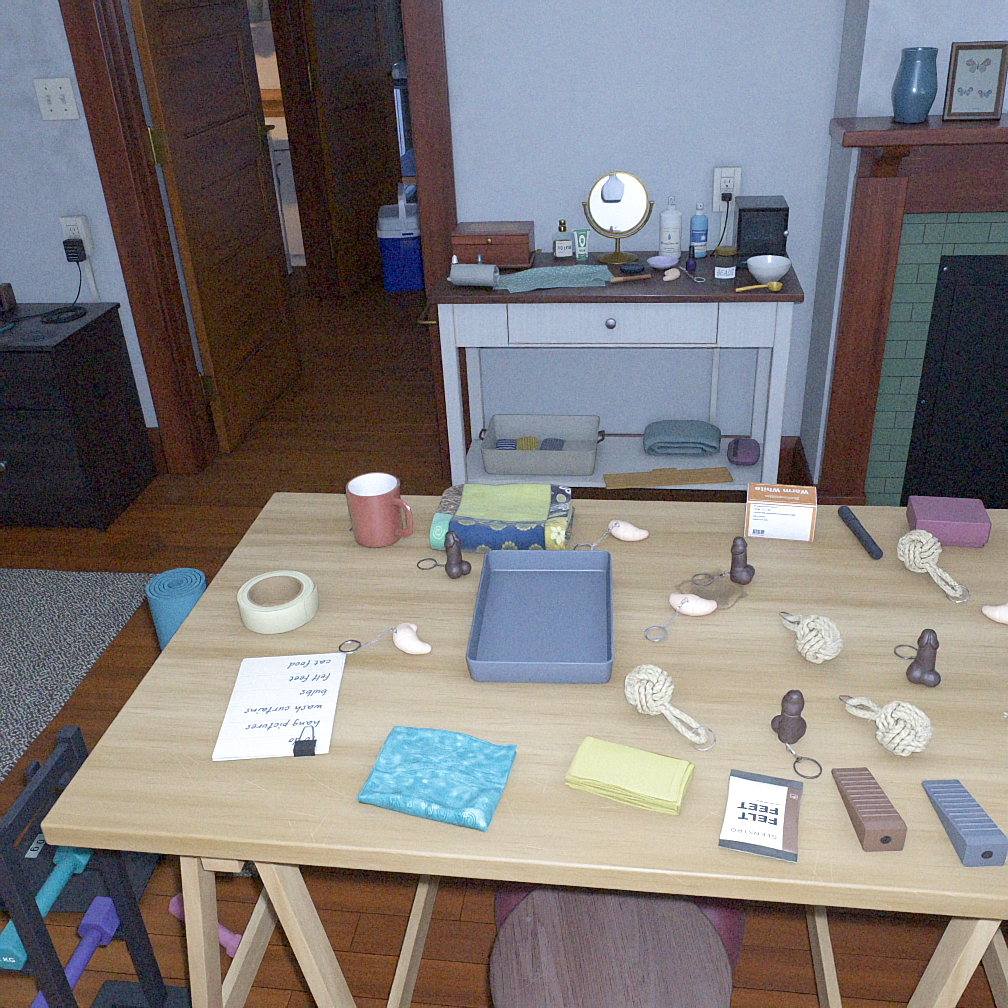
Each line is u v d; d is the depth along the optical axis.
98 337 3.066
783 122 2.672
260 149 3.784
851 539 1.477
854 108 2.374
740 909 1.618
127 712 1.210
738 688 1.194
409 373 4.206
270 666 1.267
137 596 2.786
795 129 2.677
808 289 2.878
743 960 1.703
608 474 2.902
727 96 2.660
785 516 1.464
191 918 1.183
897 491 2.792
